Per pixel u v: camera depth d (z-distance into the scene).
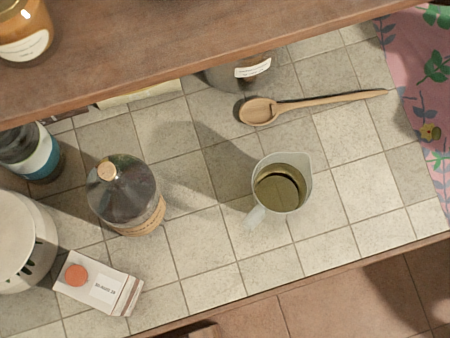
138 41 0.705
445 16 1.169
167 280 1.065
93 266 0.882
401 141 1.119
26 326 1.048
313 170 1.107
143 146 1.114
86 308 1.055
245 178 1.103
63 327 1.048
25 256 0.916
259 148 1.115
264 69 1.050
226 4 0.715
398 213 1.092
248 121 1.115
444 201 1.096
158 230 1.071
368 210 1.093
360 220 1.089
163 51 0.703
